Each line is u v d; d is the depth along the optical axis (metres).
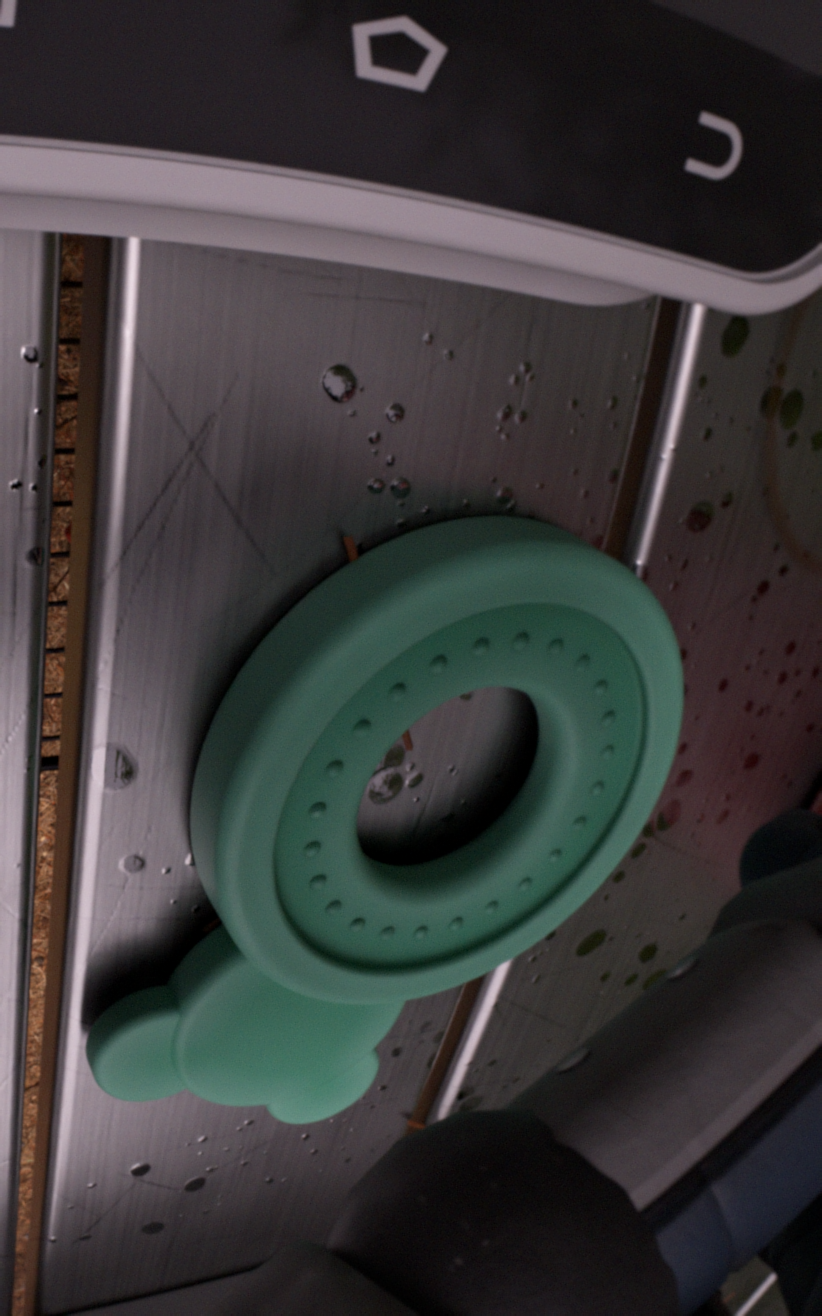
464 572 0.109
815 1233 0.081
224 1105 0.168
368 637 0.110
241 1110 0.170
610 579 0.113
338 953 0.139
